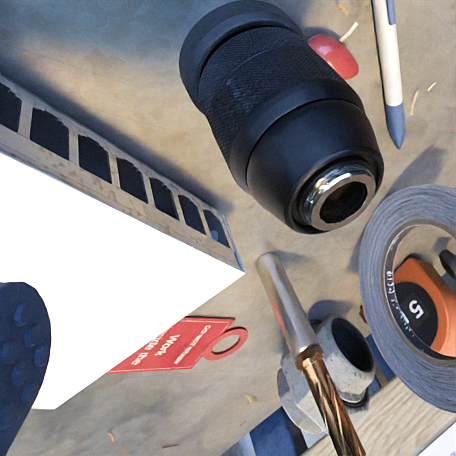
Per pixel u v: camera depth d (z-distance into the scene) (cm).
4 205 12.2
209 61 12.9
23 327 6.1
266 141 10.0
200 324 26.9
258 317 30.2
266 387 36.8
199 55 13.4
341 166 9.8
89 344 17.7
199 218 19.6
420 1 22.0
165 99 17.7
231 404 35.2
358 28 20.9
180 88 17.8
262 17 13.8
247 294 28.0
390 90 23.2
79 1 14.2
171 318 19.0
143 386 27.6
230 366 31.8
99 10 14.7
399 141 26.0
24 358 6.0
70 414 25.4
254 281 27.7
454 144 31.2
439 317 33.1
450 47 25.2
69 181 13.0
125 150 18.0
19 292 6.1
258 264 26.3
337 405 20.1
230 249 20.0
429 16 22.9
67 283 15.1
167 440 33.0
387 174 28.9
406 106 26.0
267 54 11.8
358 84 22.9
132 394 27.5
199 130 19.4
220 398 33.7
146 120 17.8
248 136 10.3
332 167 9.6
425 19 22.9
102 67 15.7
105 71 15.9
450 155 31.7
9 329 5.8
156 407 29.7
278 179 9.7
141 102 17.2
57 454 26.8
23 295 6.1
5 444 5.5
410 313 34.4
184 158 19.8
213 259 17.8
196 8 16.3
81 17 14.5
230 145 10.7
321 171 9.6
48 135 15.7
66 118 15.5
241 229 24.4
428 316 33.5
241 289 27.4
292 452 39.6
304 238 27.9
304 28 19.3
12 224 12.7
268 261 26.1
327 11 19.4
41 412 24.0
